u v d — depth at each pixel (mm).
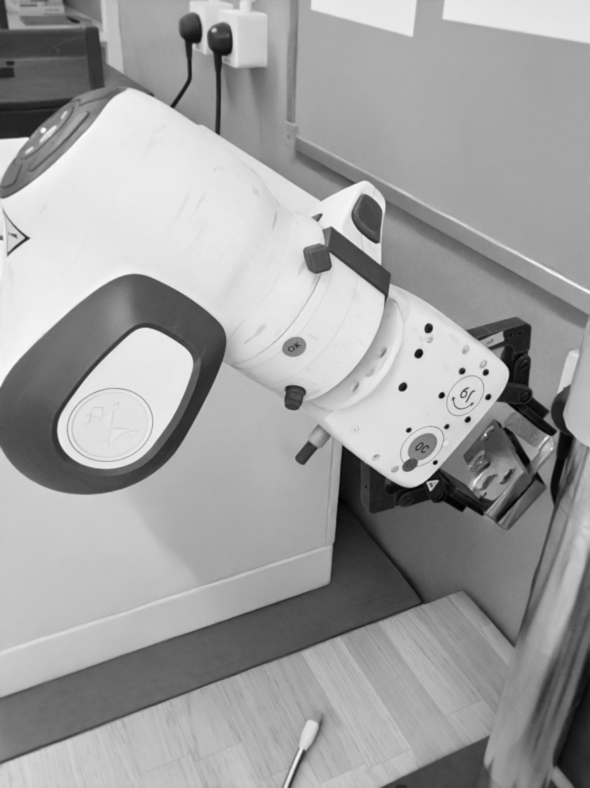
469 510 807
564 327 624
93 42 698
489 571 797
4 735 754
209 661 837
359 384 409
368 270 386
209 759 655
